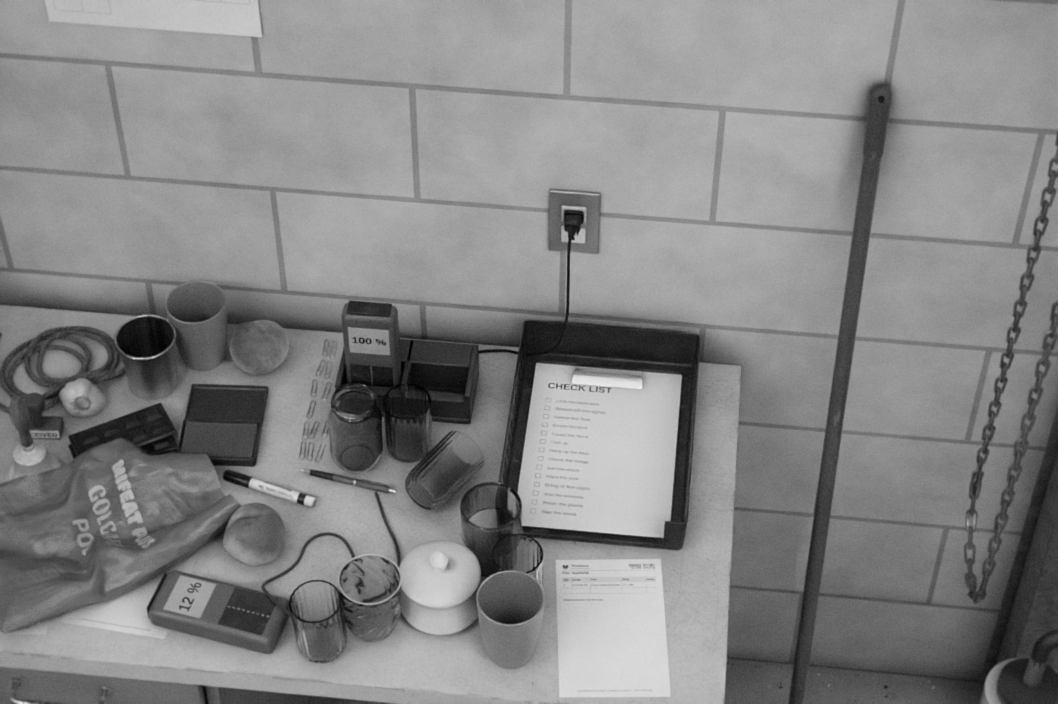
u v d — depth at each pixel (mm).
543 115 2743
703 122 2722
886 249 2849
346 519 2821
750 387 3080
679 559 2776
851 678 3554
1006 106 2648
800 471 3205
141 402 2965
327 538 2799
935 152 2716
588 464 2877
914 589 3386
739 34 2612
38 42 2749
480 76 2707
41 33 2737
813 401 3087
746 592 3441
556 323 2984
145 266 3035
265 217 2936
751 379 3067
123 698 2771
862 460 3171
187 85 2774
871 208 2731
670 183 2805
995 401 2889
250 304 3069
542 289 2979
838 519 3279
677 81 2677
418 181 2853
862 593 3409
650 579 2753
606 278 2949
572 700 2624
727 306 2963
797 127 2710
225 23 2686
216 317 2925
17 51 2764
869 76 2637
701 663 2662
